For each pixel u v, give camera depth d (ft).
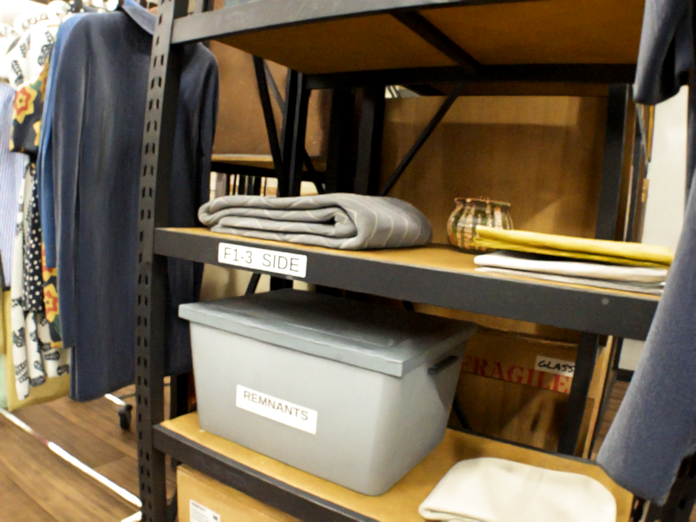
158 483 3.801
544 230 4.164
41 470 5.815
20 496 5.185
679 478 1.717
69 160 3.664
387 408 2.897
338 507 2.886
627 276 2.180
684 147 10.436
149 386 3.658
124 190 4.233
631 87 4.180
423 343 3.170
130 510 5.331
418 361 2.958
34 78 3.640
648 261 2.266
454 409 4.427
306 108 4.762
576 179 3.975
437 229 4.662
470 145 4.397
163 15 3.393
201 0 5.706
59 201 3.731
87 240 3.909
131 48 4.009
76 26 3.559
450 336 3.392
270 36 3.533
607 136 3.618
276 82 5.588
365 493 3.037
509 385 4.296
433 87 5.711
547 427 4.163
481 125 4.321
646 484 1.495
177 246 3.396
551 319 2.191
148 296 3.588
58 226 3.765
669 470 1.451
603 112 3.790
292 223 3.240
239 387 3.463
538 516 2.560
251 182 9.102
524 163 4.177
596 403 6.091
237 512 3.505
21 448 6.246
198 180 4.911
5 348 4.717
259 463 3.335
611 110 3.588
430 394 3.354
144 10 4.035
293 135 4.725
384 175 4.868
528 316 2.243
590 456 7.171
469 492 2.821
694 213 1.506
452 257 3.123
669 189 10.671
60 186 3.673
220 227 3.528
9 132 4.017
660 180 10.760
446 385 3.611
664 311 1.562
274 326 3.298
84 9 4.093
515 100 4.139
